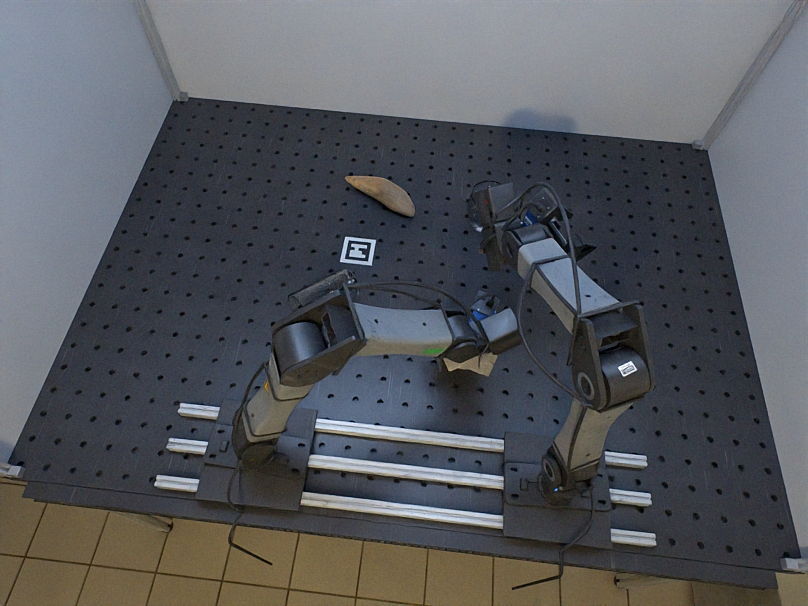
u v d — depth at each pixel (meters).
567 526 0.975
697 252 1.308
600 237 1.324
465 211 1.355
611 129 1.472
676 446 1.077
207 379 1.125
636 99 1.384
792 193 1.110
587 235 1.326
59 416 1.081
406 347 0.774
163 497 1.013
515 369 1.150
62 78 1.073
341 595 1.640
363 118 1.508
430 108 1.477
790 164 1.126
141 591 1.633
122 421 1.078
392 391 1.120
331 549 1.699
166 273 1.248
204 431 1.072
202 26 1.341
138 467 1.036
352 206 1.355
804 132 1.094
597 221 1.348
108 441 1.059
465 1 1.217
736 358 1.173
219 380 1.124
